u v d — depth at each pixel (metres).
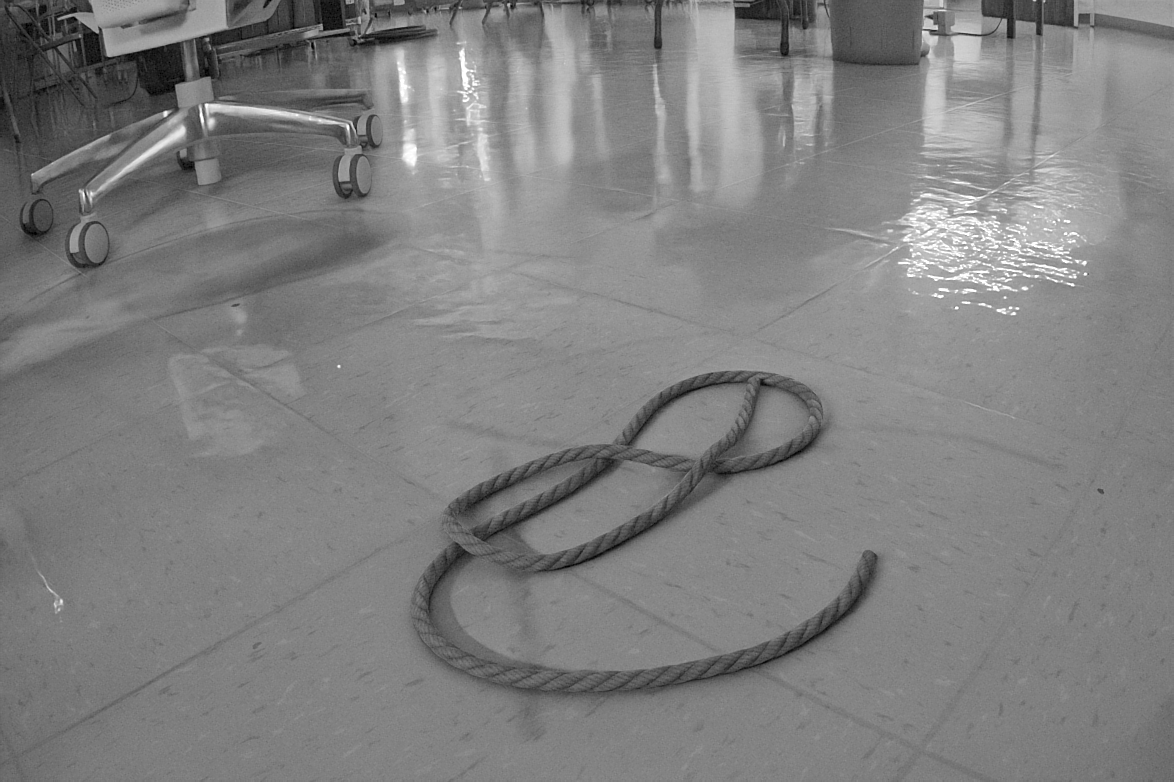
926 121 1.560
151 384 0.719
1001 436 0.555
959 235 0.935
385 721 0.374
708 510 0.509
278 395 0.681
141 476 0.578
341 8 4.561
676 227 1.004
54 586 0.462
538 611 0.439
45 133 3.182
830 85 1.995
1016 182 1.144
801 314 0.757
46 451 0.618
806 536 0.479
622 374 0.674
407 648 0.418
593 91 2.052
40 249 1.236
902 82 2.044
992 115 1.630
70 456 0.609
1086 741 0.324
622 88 2.069
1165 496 0.474
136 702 0.380
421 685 0.395
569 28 4.232
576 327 0.761
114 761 0.343
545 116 1.763
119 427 0.648
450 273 0.912
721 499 0.518
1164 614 0.384
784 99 1.813
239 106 1.284
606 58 2.742
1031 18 4.832
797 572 0.452
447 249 0.988
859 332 0.716
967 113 1.645
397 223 1.106
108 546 0.501
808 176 1.192
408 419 0.631
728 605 0.434
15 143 3.111
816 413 0.582
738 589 0.444
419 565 0.478
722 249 0.924
